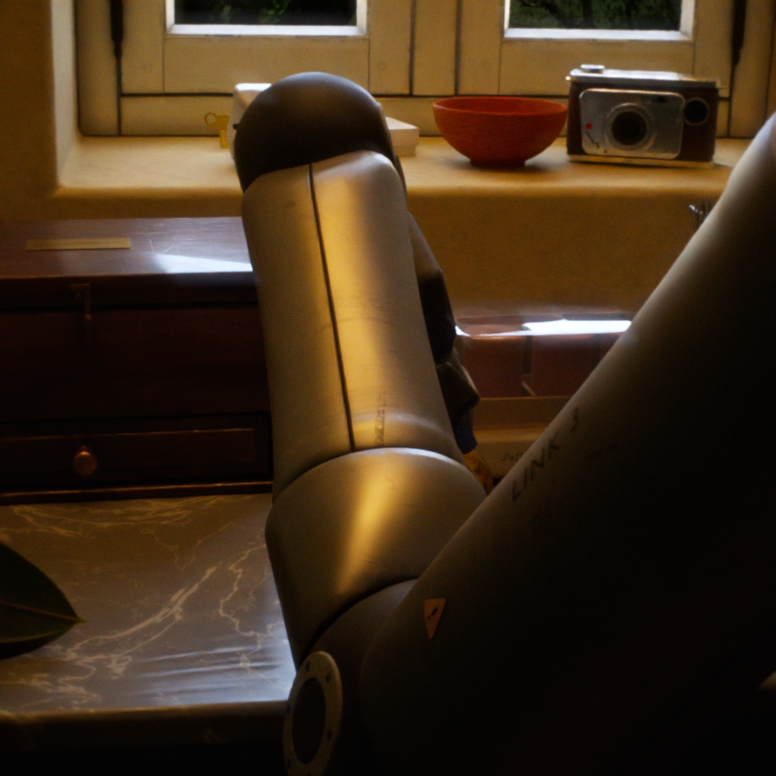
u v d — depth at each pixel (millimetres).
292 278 580
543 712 359
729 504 306
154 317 956
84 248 1008
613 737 358
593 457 332
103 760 744
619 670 343
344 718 416
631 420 321
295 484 506
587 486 333
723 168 1342
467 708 372
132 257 989
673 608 327
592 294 1261
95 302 946
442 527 483
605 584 333
